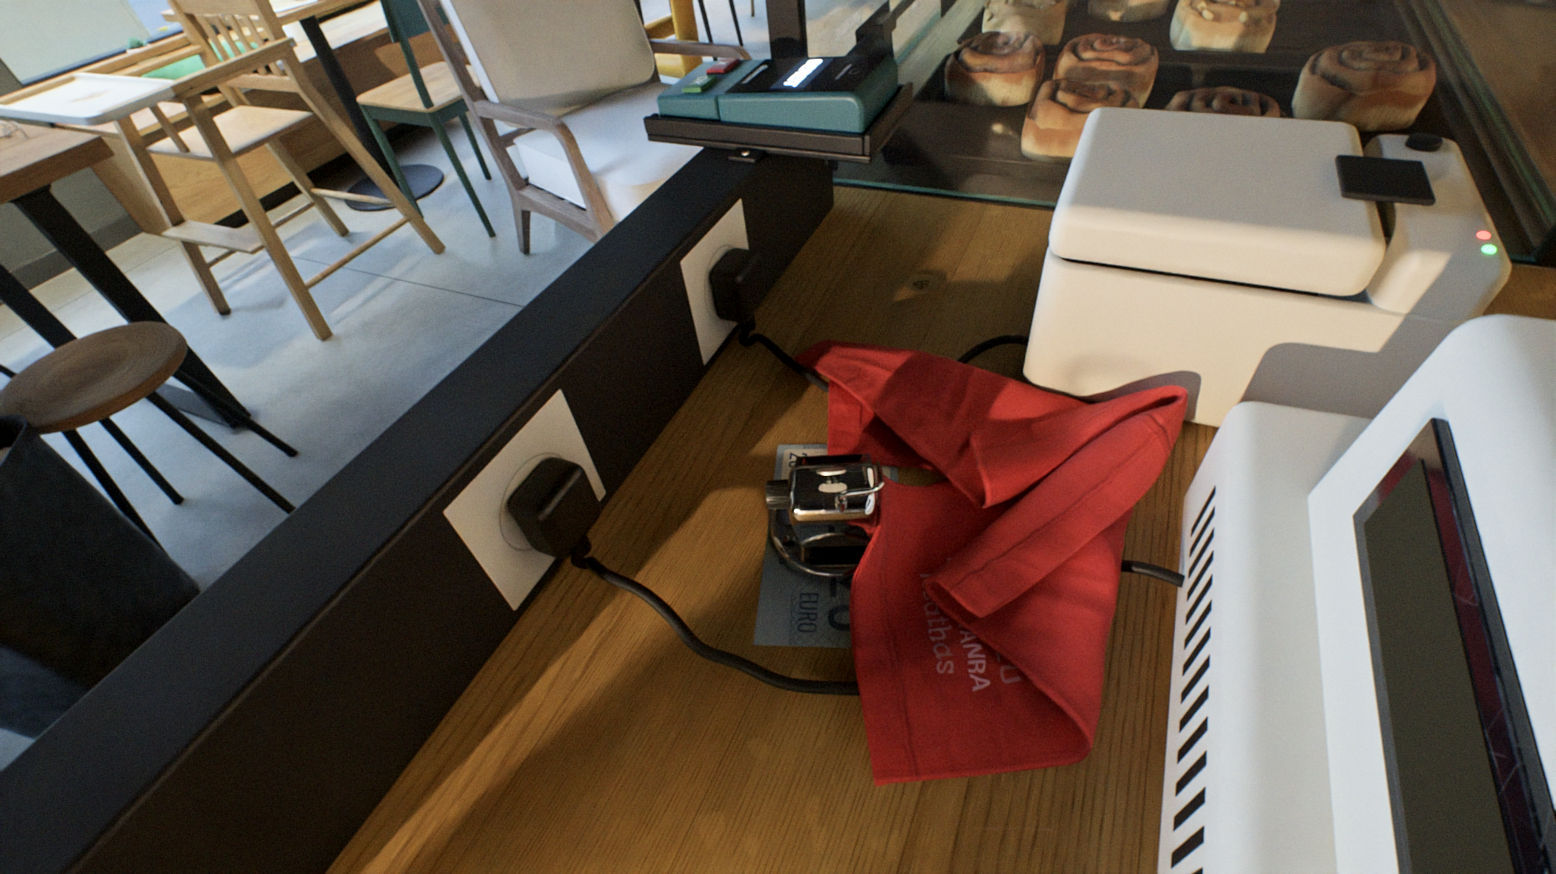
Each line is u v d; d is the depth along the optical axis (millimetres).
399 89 2436
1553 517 155
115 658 1259
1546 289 464
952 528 369
